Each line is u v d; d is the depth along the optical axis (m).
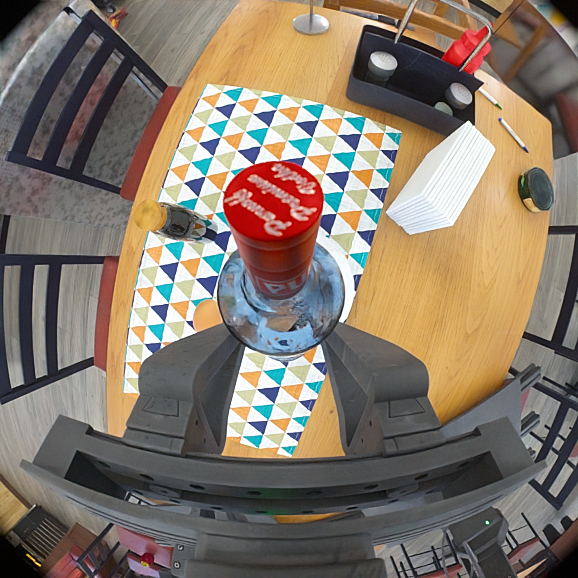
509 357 0.367
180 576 0.086
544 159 0.320
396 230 0.349
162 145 0.341
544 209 0.305
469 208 0.341
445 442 0.059
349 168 0.340
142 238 0.359
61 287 1.150
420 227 0.301
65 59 0.247
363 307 0.363
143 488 0.058
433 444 0.056
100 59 0.329
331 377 0.117
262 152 0.340
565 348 0.427
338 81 0.323
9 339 1.222
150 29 0.944
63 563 0.900
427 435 0.058
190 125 0.336
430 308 0.361
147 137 0.604
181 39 0.964
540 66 0.344
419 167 0.324
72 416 1.261
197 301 0.366
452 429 0.346
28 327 0.414
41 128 0.372
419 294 0.359
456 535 0.246
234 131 0.336
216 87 0.327
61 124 0.341
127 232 0.358
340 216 0.348
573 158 0.961
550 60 0.294
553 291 1.080
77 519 1.503
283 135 0.336
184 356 0.077
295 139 0.336
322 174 0.342
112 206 0.882
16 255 0.347
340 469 0.052
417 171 0.319
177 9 0.922
